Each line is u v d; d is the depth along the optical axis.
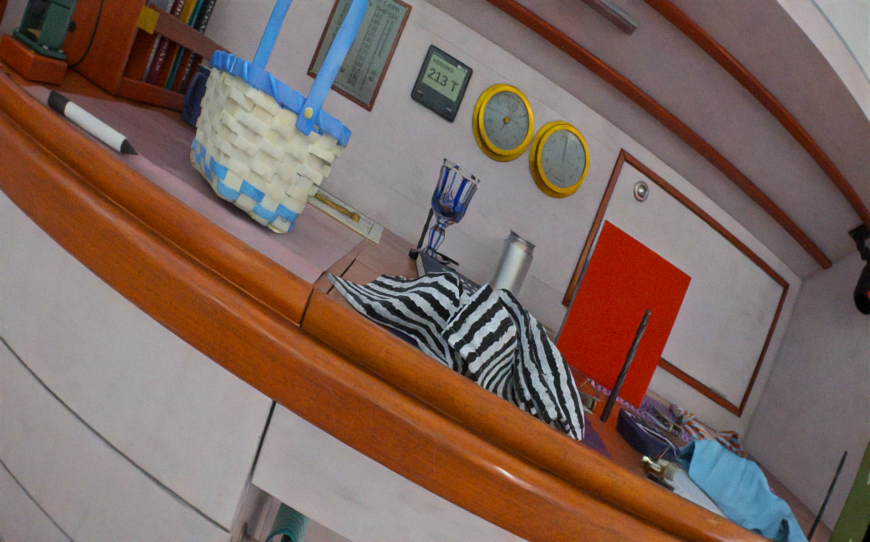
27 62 0.511
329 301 0.399
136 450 0.408
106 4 0.746
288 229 0.595
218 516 0.416
